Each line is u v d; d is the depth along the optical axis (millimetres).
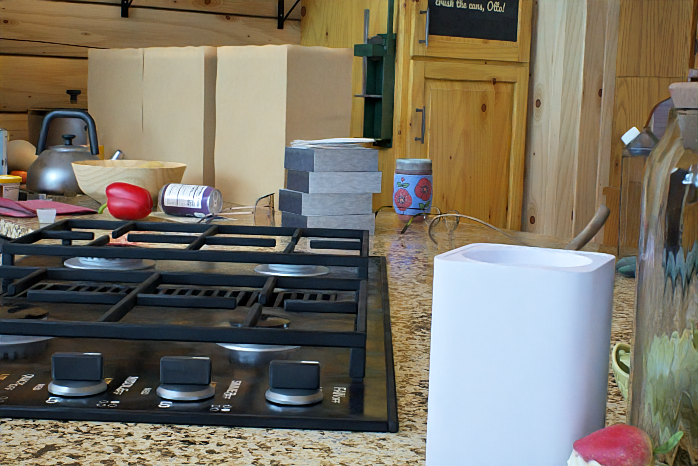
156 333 992
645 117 3996
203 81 2669
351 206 2086
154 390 943
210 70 2675
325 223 2047
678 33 3873
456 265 712
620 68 4069
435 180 3874
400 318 1325
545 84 4114
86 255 1462
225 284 1279
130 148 2998
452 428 724
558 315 689
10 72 3513
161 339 993
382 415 893
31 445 814
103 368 936
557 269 691
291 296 1400
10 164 3106
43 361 1029
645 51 3982
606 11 4024
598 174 4101
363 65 3750
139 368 1016
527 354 699
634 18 4011
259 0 4055
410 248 1939
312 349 1114
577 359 692
